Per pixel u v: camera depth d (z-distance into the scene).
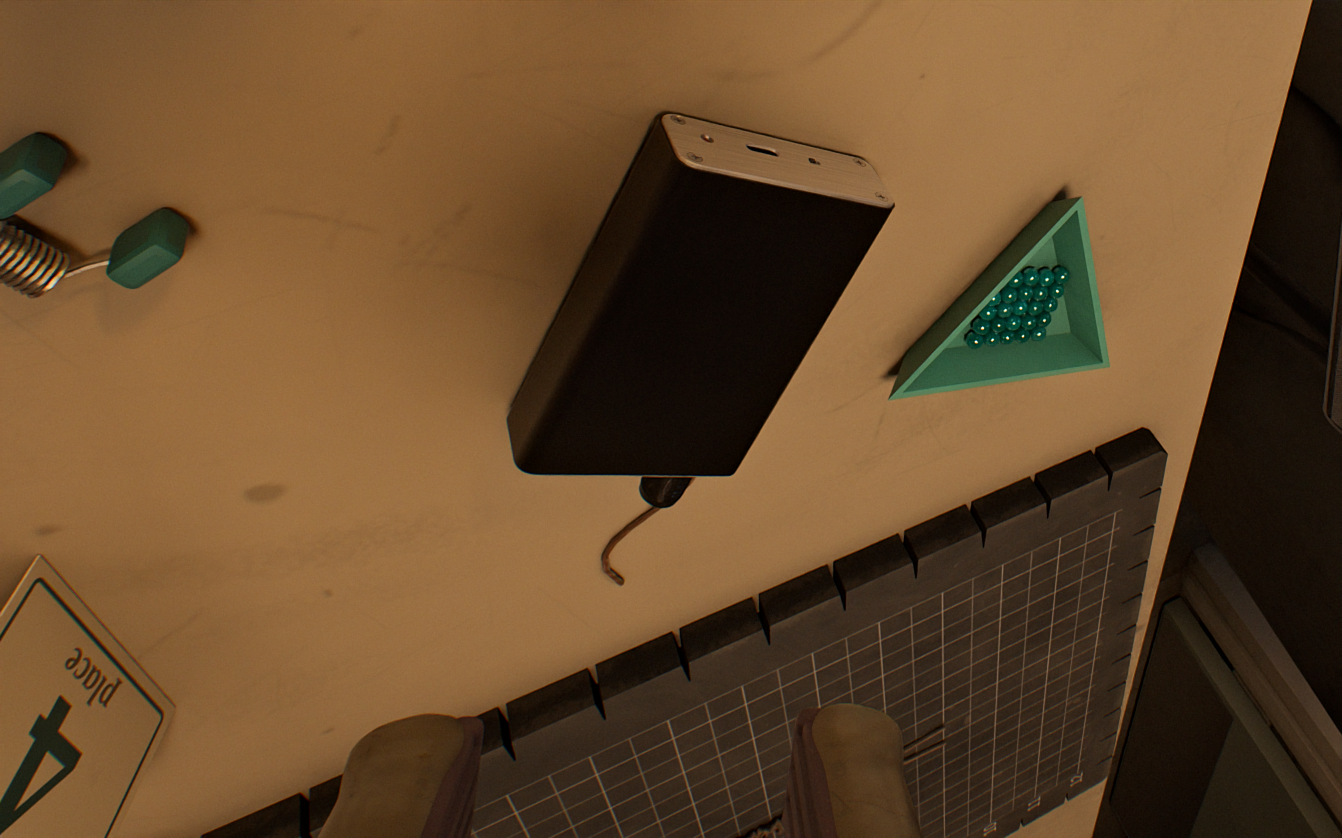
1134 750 2.615
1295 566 1.025
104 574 0.252
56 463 0.232
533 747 0.340
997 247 0.338
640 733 0.363
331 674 0.302
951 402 0.369
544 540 0.313
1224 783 2.247
